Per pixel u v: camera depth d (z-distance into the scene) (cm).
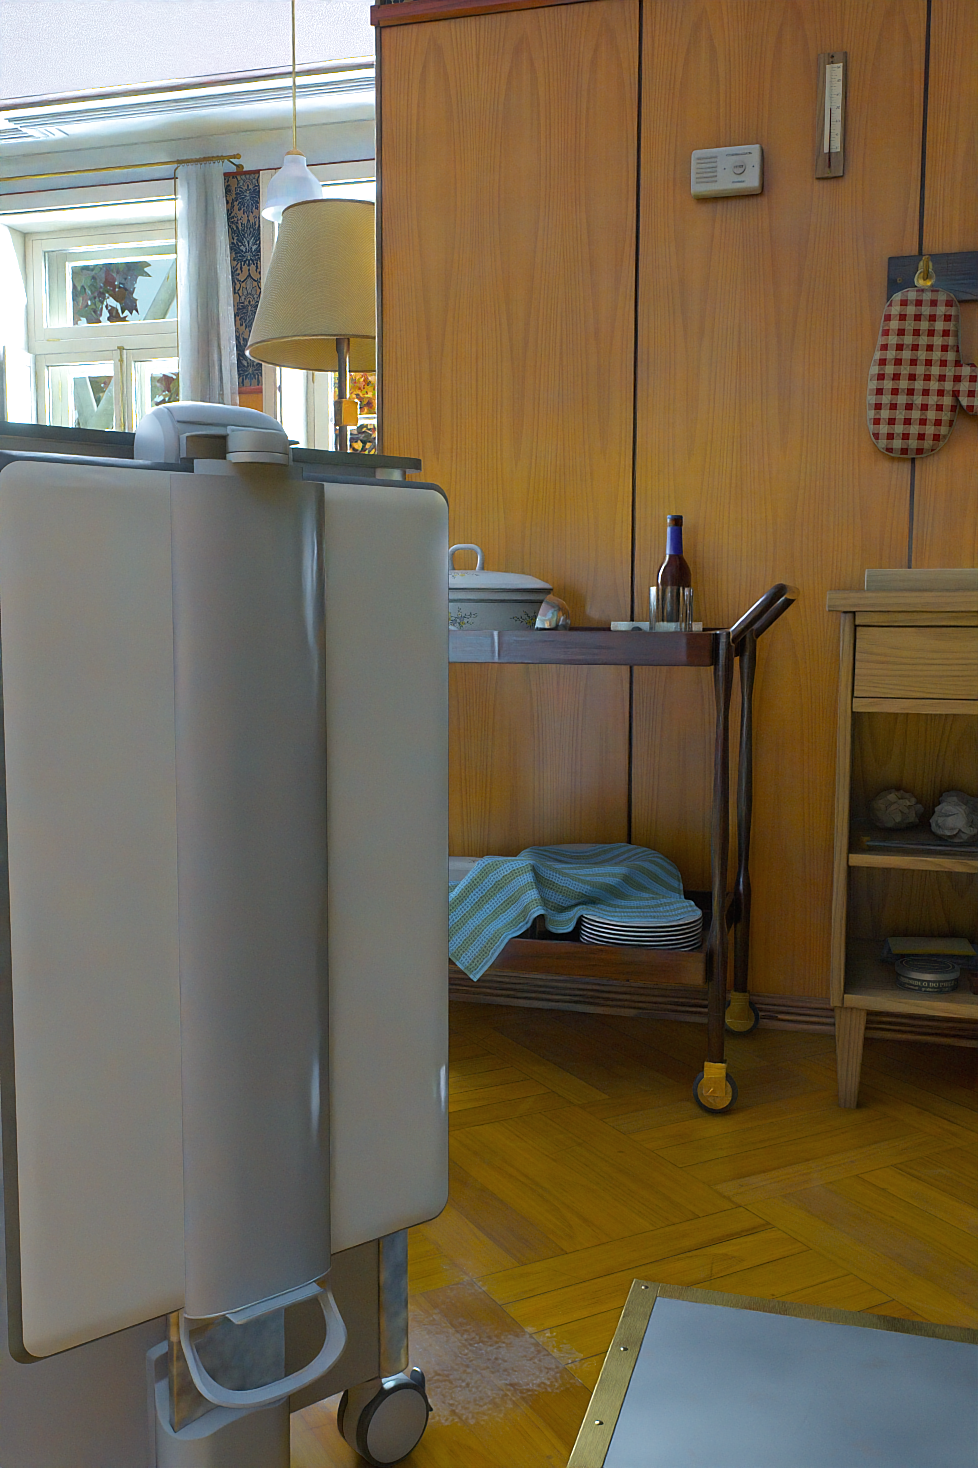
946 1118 197.6
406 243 247.3
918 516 226.5
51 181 690.0
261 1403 91.8
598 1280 149.7
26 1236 84.0
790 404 230.7
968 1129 193.5
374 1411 115.4
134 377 722.9
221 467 87.0
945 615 189.8
